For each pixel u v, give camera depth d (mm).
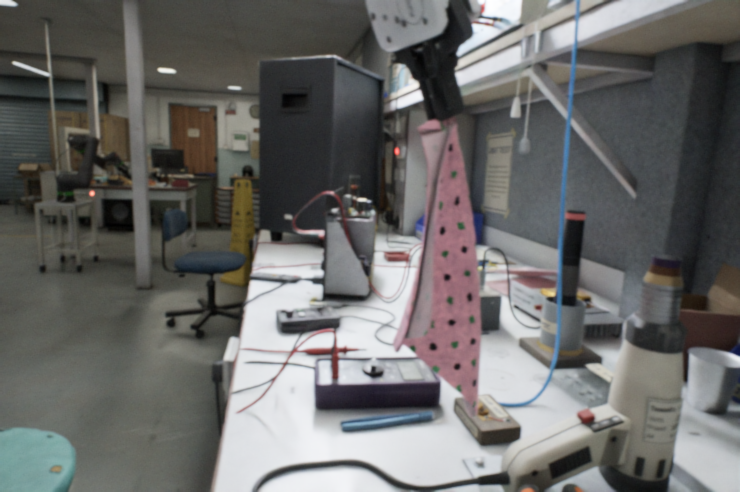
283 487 462
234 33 4615
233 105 9235
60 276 4154
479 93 1600
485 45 1084
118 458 1760
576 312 764
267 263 1395
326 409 605
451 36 384
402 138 2000
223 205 7105
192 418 2045
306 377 693
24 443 1059
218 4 3729
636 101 1102
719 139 896
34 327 2976
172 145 9187
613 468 476
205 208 7038
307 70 1556
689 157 896
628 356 462
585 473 499
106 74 7609
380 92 1874
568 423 471
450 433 567
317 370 638
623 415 464
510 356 803
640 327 450
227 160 9451
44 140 8684
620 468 470
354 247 1354
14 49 5907
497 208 1781
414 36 399
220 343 2860
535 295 987
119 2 3794
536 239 1517
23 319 3102
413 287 436
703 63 865
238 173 9542
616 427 455
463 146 1987
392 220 2057
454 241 464
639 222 987
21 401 2118
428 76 430
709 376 630
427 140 431
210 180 7005
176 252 5340
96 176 5373
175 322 3093
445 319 473
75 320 3127
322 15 3894
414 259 1556
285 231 1689
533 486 435
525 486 435
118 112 8886
